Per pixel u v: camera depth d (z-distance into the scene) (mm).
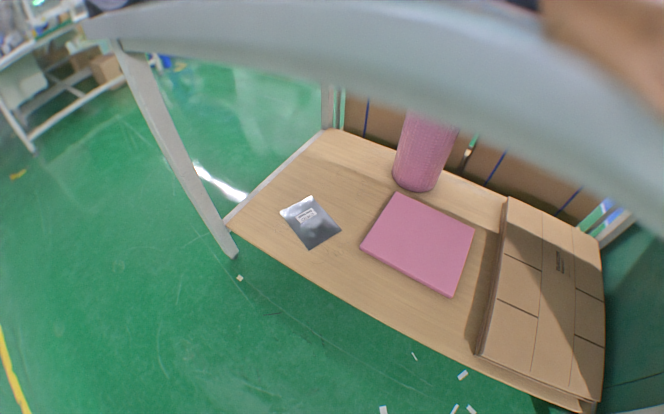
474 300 602
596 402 394
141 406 547
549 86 78
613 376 407
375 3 94
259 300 792
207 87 1803
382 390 626
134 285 794
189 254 889
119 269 829
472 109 137
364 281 640
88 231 932
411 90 150
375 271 659
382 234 710
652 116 55
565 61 68
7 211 983
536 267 605
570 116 79
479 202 821
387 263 665
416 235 709
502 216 769
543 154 127
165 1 162
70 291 745
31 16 815
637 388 306
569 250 637
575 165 118
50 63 3438
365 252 695
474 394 601
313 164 924
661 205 89
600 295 533
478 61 89
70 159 1278
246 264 873
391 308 595
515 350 471
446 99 142
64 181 1144
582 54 63
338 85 177
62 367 561
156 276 824
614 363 429
